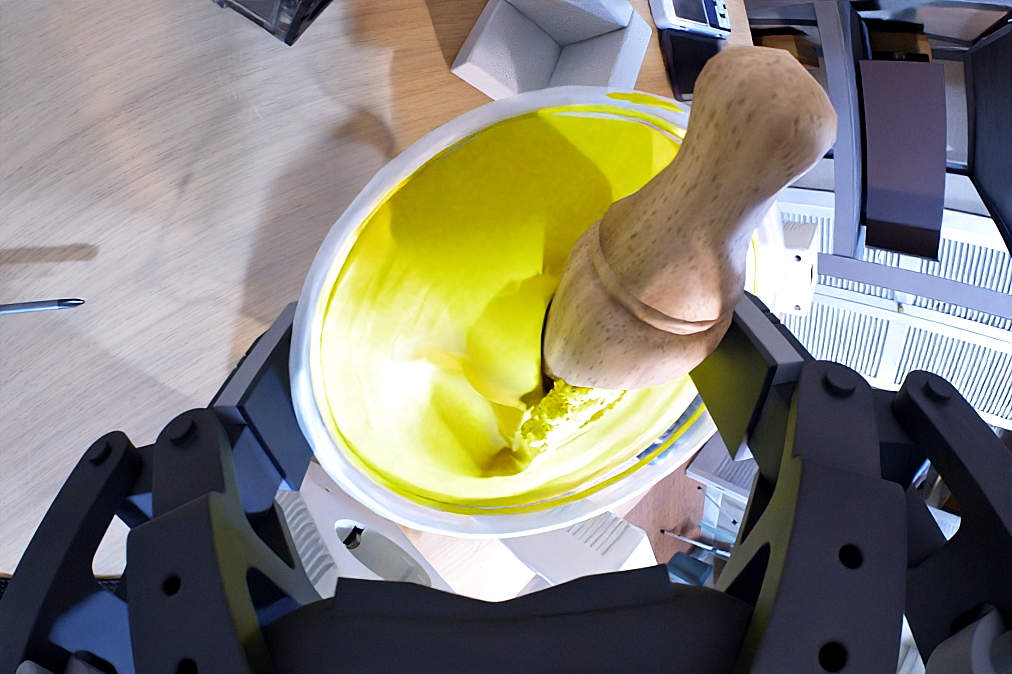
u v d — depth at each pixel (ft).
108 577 0.342
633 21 0.489
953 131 2.760
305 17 0.314
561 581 0.586
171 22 0.288
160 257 0.369
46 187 0.248
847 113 1.304
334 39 0.427
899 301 4.446
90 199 0.292
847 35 1.196
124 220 0.328
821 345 5.913
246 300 0.453
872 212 1.565
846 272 1.663
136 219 0.338
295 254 0.481
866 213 1.660
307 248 0.490
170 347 0.397
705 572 9.466
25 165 0.220
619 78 0.497
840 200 1.538
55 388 0.294
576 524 0.677
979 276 3.255
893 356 4.811
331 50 0.431
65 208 0.272
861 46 1.543
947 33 1.674
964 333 3.662
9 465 0.241
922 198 1.306
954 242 3.434
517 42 0.537
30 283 0.256
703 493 9.006
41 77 0.199
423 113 0.539
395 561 0.459
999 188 1.712
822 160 4.460
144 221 0.346
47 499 0.282
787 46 2.553
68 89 0.231
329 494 0.470
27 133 0.210
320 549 0.328
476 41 0.502
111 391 0.349
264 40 0.373
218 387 0.447
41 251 0.260
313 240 0.492
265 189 0.435
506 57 0.534
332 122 0.464
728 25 0.900
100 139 0.281
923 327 4.227
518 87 0.561
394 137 0.523
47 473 0.285
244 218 0.428
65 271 0.288
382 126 0.508
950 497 5.238
